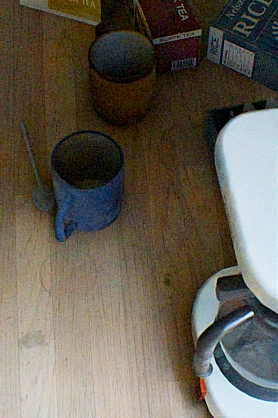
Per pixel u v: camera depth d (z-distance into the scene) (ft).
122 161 3.522
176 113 4.031
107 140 3.591
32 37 4.247
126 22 4.296
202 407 3.364
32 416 3.342
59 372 3.430
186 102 4.061
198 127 3.994
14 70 4.148
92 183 3.824
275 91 4.088
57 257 3.673
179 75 4.137
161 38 3.930
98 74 3.744
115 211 3.674
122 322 3.535
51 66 4.160
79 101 4.061
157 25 3.961
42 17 4.311
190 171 3.880
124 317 3.545
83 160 3.737
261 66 4.014
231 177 2.583
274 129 2.666
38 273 3.637
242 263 2.479
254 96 4.082
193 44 4.021
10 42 4.232
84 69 4.152
